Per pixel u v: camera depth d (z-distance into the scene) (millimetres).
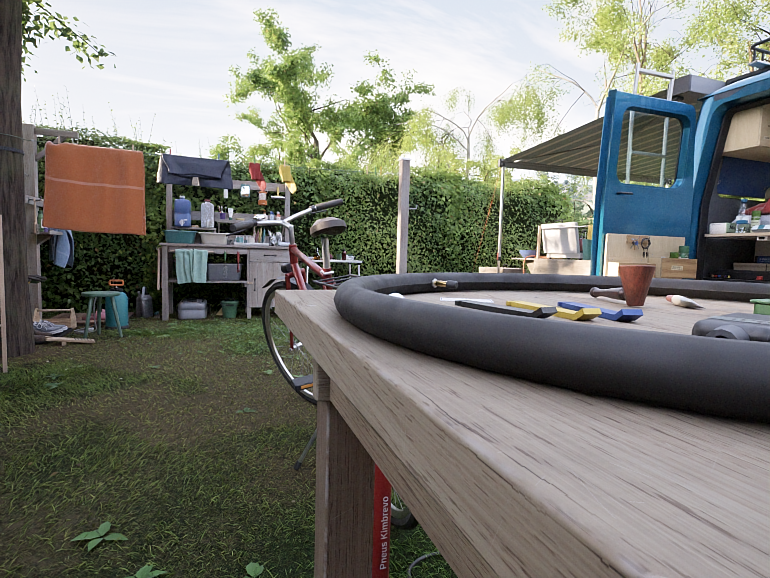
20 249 3298
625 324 375
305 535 1296
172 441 1933
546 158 4984
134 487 1558
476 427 144
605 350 168
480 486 128
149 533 1312
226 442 1939
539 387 190
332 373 295
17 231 3271
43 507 1425
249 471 1683
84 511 1410
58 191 3356
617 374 165
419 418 167
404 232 4310
